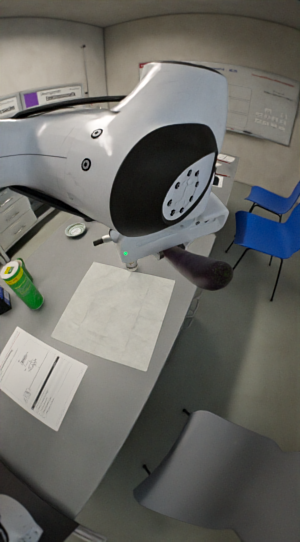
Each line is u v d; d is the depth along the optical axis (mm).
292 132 1782
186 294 608
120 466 728
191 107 95
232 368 1101
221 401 972
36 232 2028
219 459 468
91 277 654
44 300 594
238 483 387
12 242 1712
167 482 418
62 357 476
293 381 985
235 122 2106
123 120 86
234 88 1678
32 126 104
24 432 326
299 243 1020
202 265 238
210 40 1147
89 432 353
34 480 237
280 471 341
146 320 552
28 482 228
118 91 2309
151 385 437
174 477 432
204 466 456
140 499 360
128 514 501
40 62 1071
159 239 297
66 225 857
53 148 104
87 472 282
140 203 103
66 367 458
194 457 483
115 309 575
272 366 1078
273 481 325
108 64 1874
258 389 992
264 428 820
